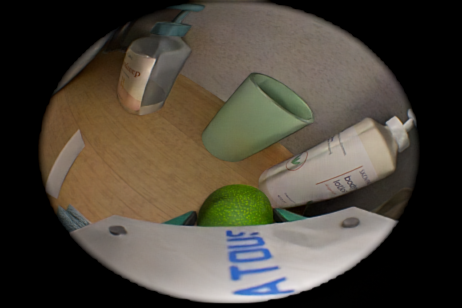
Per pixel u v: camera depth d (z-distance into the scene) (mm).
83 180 90
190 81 235
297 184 135
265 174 181
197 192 143
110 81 154
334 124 186
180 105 194
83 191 84
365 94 129
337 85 145
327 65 132
